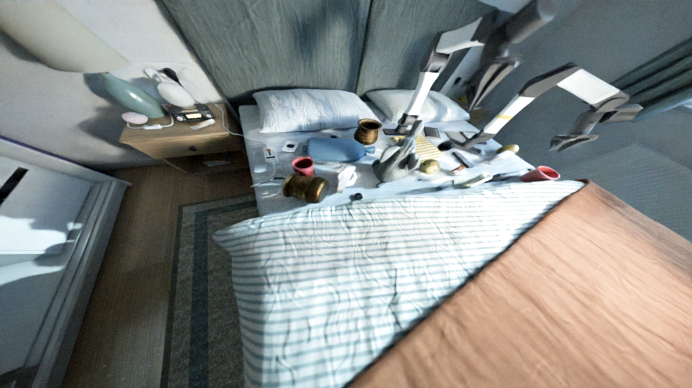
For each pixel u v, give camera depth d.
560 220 0.581
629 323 0.401
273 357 0.287
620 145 1.066
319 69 0.848
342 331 0.323
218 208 1.026
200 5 0.544
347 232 0.447
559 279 0.445
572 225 0.575
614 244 0.549
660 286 0.476
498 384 0.303
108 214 0.886
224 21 0.593
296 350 0.295
